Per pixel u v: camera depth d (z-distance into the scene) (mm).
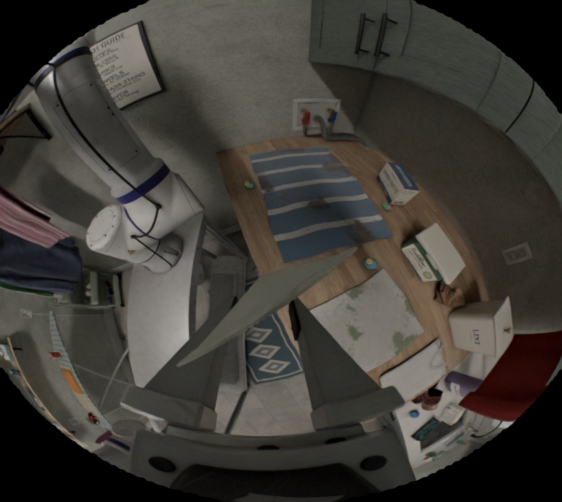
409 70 118
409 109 392
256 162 621
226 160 645
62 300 532
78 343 554
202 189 902
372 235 475
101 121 112
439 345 306
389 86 370
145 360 353
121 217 285
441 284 378
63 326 505
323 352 58
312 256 456
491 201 294
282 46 223
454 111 232
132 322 414
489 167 246
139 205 278
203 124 505
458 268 309
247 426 715
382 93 432
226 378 830
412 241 396
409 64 103
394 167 477
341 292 412
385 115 522
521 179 144
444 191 485
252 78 357
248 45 199
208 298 1331
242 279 1274
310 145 688
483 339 186
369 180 586
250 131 628
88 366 478
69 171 321
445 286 374
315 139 717
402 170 472
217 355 54
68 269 521
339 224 494
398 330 351
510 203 219
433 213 522
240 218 511
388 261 444
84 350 566
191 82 297
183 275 499
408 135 495
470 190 365
